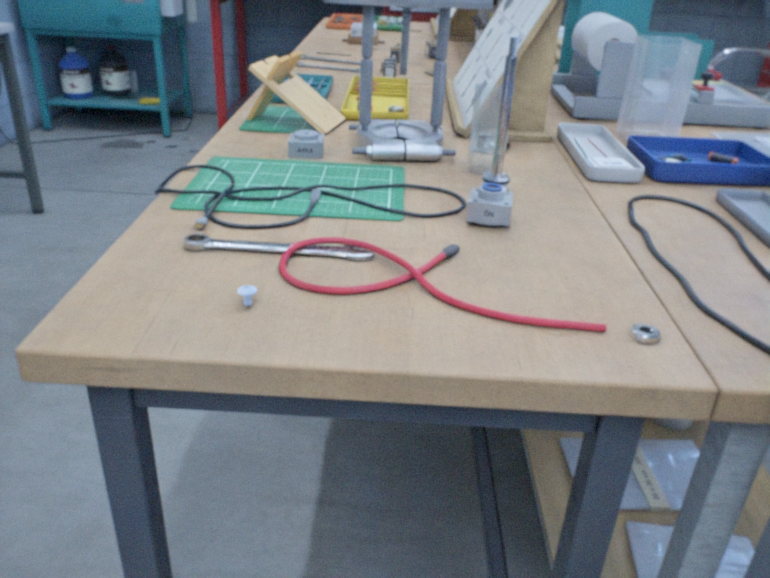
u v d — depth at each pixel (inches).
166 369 22.90
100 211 122.73
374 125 45.99
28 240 110.69
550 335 25.10
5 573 55.22
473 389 22.86
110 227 116.71
